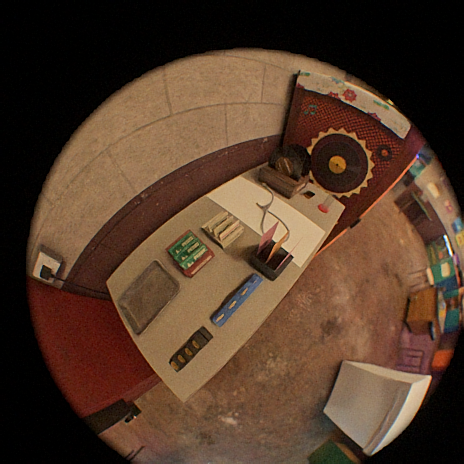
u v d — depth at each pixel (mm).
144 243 394
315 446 620
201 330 303
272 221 442
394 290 1328
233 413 842
